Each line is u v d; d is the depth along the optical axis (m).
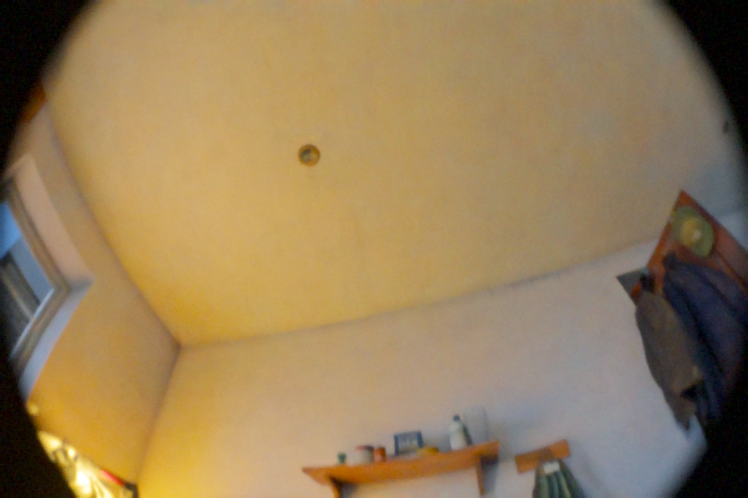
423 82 1.180
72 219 1.243
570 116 1.236
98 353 1.266
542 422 1.106
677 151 1.280
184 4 0.911
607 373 1.152
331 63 1.129
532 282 1.705
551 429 1.068
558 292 1.595
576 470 0.893
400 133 1.297
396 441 1.151
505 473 0.993
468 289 1.761
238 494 1.124
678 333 0.771
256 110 1.214
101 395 1.190
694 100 1.089
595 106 1.198
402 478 1.076
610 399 1.056
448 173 1.398
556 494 0.800
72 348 1.094
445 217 1.517
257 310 1.808
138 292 1.710
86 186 1.311
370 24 1.046
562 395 1.164
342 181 1.407
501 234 1.574
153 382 1.626
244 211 1.465
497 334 1.518
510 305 1.631
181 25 0.964
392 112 1.248
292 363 1.698
